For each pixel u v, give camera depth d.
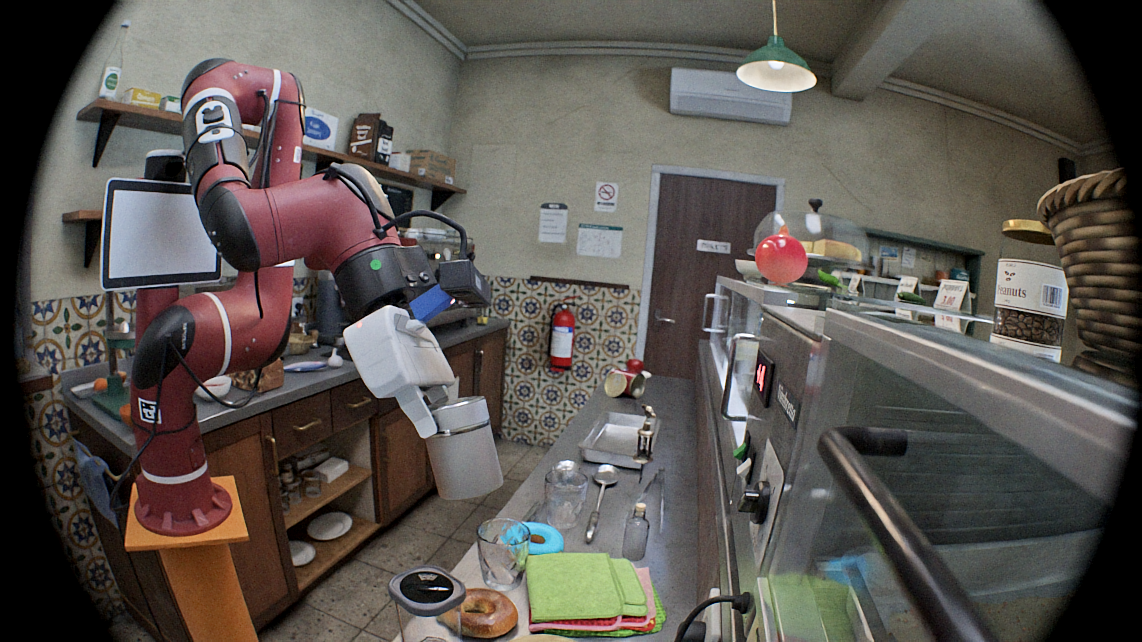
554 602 0.599
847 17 2.161
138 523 0.542
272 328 0.717
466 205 3.554
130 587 0.970
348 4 2.064
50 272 0.858
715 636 0.401
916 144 2.826
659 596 0.672
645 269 3.345
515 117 3.408
